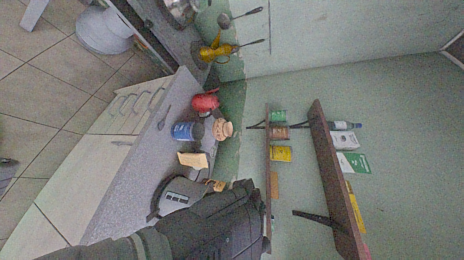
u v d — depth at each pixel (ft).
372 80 2.675
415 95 2.216
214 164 2.851
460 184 1.456
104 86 2.753
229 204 0.338
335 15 2.301
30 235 1.213
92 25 1.980
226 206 0.331
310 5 2.222
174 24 1.959
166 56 2.061
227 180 2.553
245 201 0.375
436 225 1.363
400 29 2.311
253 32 2.816
